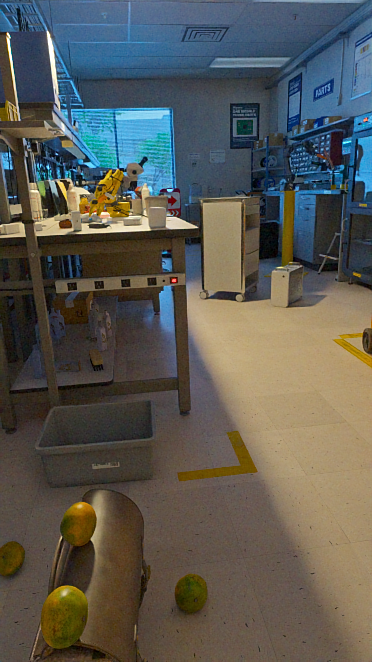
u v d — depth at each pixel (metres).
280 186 5.825
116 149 7.615
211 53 6.034
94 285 1.641
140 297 3.442
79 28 4.940
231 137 7.719
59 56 4.520
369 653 0.917
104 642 0.698
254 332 2.985
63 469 1.445
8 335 2.563
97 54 5.883
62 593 0.670
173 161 7.799
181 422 1.861
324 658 0.910
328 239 4.896
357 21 4.529
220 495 1.408
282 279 3.509
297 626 0.979
